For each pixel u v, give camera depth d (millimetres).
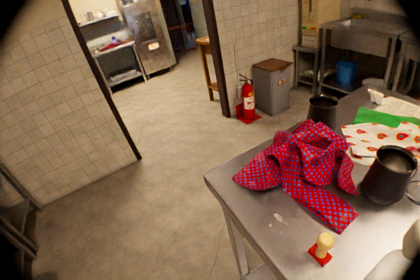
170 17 6109
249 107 2132
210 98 2794
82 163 1771
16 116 1343
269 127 2070
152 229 1384
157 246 1277
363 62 2210
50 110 1456
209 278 1070
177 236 1310
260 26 2011
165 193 1627
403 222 320
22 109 1347
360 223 343
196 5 4926
